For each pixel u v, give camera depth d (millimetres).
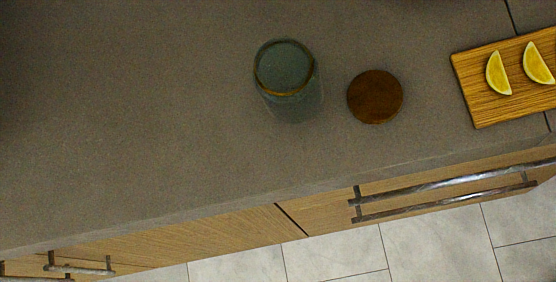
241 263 1650
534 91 713
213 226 1045
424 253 1574
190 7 842
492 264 1537
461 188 1161
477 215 1577
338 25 794
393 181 940
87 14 868
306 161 750
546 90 711
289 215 1086
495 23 758
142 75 824
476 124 715
